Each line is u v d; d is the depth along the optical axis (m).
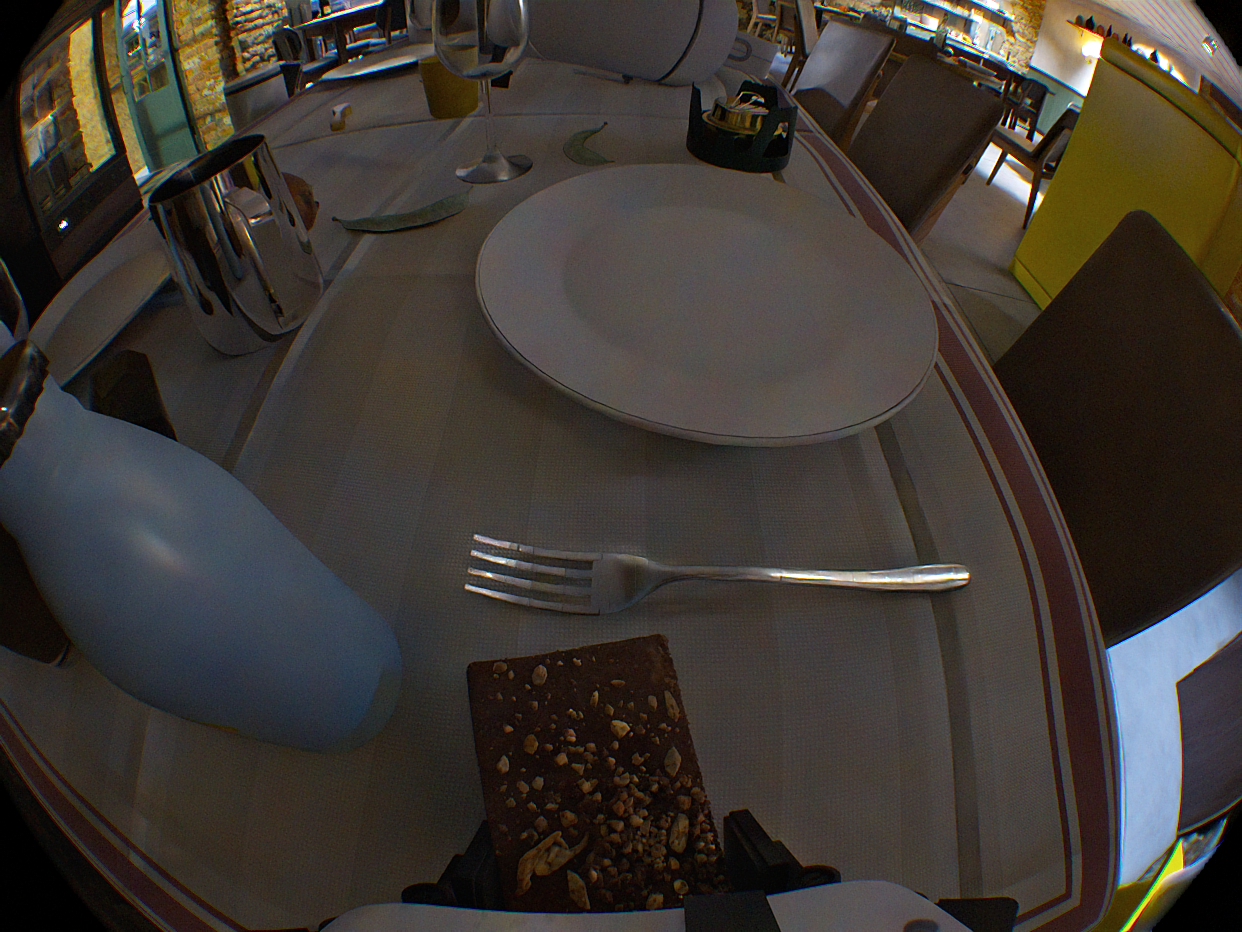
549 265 0.279
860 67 1.214
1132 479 0.374
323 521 0.185
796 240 0.318
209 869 0.089
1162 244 0.331
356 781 0.127
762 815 0.129
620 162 0.402
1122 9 2.057
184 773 0.112
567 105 0.514
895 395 0.213
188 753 0.117
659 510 0.197
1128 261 0.382
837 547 0.189
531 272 0.269
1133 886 0.152
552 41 0.500
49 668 0.112
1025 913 0.084
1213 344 0.274
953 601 0.174
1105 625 0.361
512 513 0.194
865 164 0.967
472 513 0.193
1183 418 0.315
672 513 0.197
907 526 0.196
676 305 0.264
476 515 0.192
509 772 0.112
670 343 0.245
